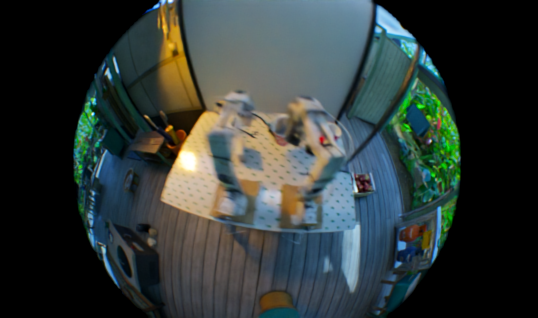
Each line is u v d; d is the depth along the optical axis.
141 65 0.446
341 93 0.466
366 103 1.569
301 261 0.889
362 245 0.896
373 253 0.803
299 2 0.119
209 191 0.427
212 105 0.640
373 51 1.082
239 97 0.273
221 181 0.308
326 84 0.449
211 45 0.314
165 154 1.179
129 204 0.982
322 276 0.774
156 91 0.844
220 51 0.350
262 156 0.510
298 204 0.376
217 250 0.925
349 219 0.374
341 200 0.415
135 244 0.547
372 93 1.342
